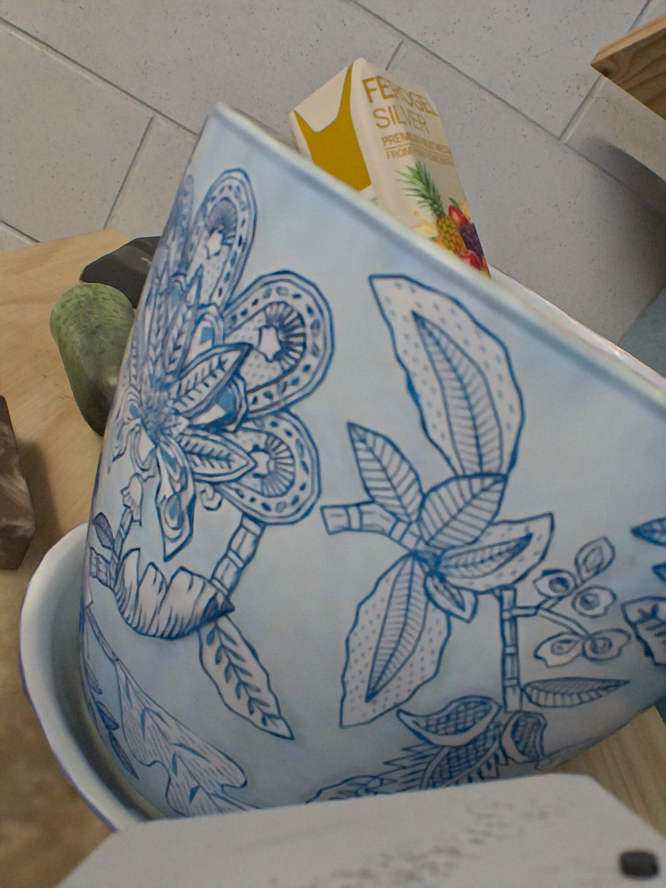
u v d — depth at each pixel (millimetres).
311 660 141
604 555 119
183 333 144
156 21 715
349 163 209
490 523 118
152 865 92
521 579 122
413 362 113
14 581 266
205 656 155
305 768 159
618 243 785
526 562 120
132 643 172
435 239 205
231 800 175
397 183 205
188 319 142
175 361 147
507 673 134
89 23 717
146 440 156
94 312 412
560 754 162
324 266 118
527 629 128
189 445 143
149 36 720
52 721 186
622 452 110
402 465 118
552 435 110
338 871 83
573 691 139
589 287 806
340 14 707
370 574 128
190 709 164
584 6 695
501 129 744
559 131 742
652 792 387
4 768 202
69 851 192
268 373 127
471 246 221
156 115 750
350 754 152
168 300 151
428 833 92
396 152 205
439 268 108
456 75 725
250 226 129
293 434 126
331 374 120
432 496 119
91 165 773
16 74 738
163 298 154
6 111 753
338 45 718
